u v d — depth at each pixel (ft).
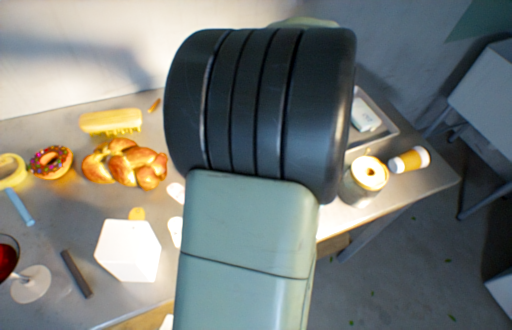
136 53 2.902
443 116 5.647
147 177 2.406
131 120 2.767
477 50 5.447
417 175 2.862
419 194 2.739
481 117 4.919
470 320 4.924
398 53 4.572
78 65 2.771
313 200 0.475
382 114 3.208
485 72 4.653
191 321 0.525
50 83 2.802
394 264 5.368
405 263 5.394
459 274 5.354
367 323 4.780
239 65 0.456
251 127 0.447
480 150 6.966
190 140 0.489
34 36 2.439
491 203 6.279
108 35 2.664
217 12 2.896
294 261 0.474
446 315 4.940
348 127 0.464
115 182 2.570
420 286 5.179
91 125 2.697
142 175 2.403
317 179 0.453
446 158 6.896
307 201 0.469
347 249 4.889
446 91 6.294
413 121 6.861
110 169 2.400
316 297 4.946
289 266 0.474
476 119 5.006
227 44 0.483
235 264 0.498
